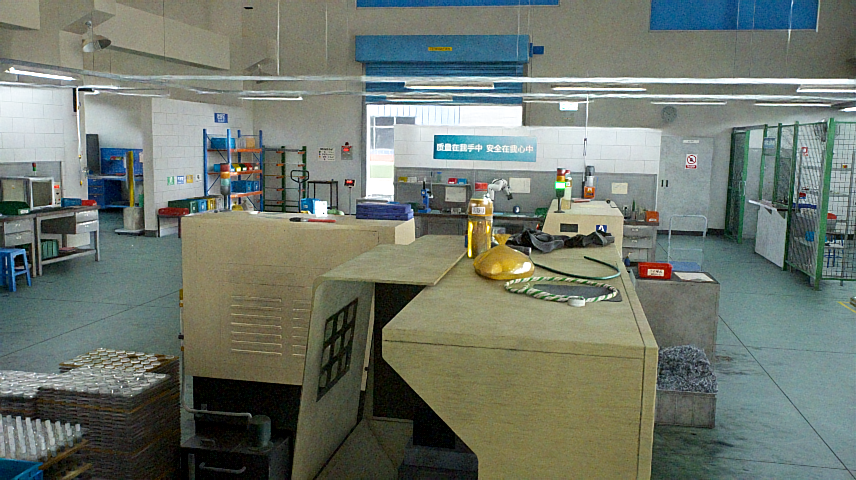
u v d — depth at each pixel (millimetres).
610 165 10547
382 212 3750
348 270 2013
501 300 1770
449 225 11087
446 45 15514
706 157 14956
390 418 2611
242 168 15468
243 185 15666
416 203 10608
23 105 9967
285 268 3601
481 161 10880
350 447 2413
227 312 3684
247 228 3608
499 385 1458
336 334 2206
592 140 10550
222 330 3701
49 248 9903
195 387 3800
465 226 10428
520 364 1444
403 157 11089
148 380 3180
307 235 3555
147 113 13013
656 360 1395
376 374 2597
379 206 3748
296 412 3712
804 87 9409
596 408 1427
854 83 9301
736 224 14297
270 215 3832
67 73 9998
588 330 1504
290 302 3615
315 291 1930
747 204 14856
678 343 5280
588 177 10177
